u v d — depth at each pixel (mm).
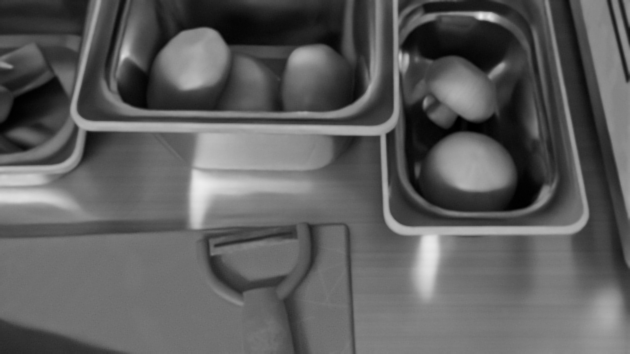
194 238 450
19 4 528
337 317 422
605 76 438
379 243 458
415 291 442
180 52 433
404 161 430
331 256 441
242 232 451
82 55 458
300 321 422
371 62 423
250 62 476
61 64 536
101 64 411
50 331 425
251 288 433
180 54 432
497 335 427
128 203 479
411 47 489
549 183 418
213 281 427
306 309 425
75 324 426
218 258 443
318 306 426
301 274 428
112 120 391
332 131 384
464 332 429
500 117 494
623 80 410
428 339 427
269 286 433
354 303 440
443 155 434
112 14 428
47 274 442
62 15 536
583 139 490
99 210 477
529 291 439
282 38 530
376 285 445
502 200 431
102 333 423
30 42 546
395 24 416
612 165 433
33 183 474
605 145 444
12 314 431
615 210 432
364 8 472
